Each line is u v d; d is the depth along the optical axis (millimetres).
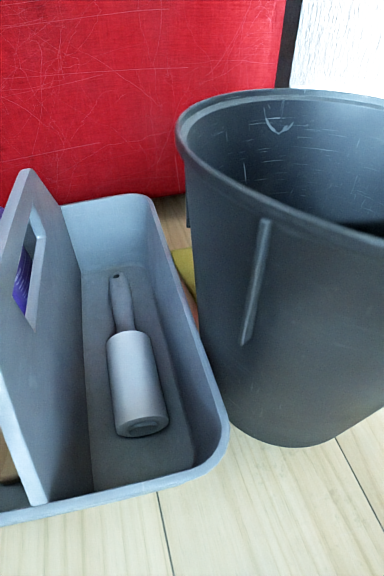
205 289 198
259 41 365
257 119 246
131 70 356
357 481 266
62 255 355
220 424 198
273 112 247
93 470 275
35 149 393
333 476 270
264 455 287
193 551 232
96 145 414
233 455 288
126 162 446
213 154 233
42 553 228
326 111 249
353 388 163
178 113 412
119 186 471
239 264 143
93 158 427
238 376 221
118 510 253
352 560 222
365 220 295
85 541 235
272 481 270
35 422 176
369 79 330
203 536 239
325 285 114
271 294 137
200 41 350
